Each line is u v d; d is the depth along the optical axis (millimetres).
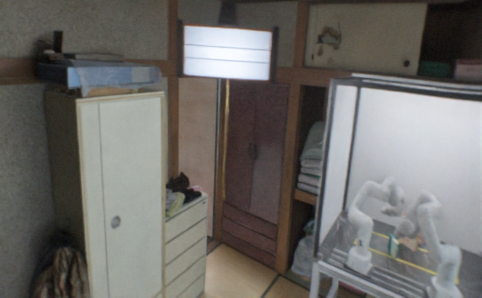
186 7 2701
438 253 1575
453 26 2740
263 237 3411
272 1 2893
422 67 2379
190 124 3683
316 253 2020
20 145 1739
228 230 3715
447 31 2770
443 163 2223
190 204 2571
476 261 2105
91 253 1777
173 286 2552
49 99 1754
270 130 3153
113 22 2126
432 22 2826
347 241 2240
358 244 1898
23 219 1813
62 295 1588
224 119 3478
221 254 3573
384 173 2481
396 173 2427
